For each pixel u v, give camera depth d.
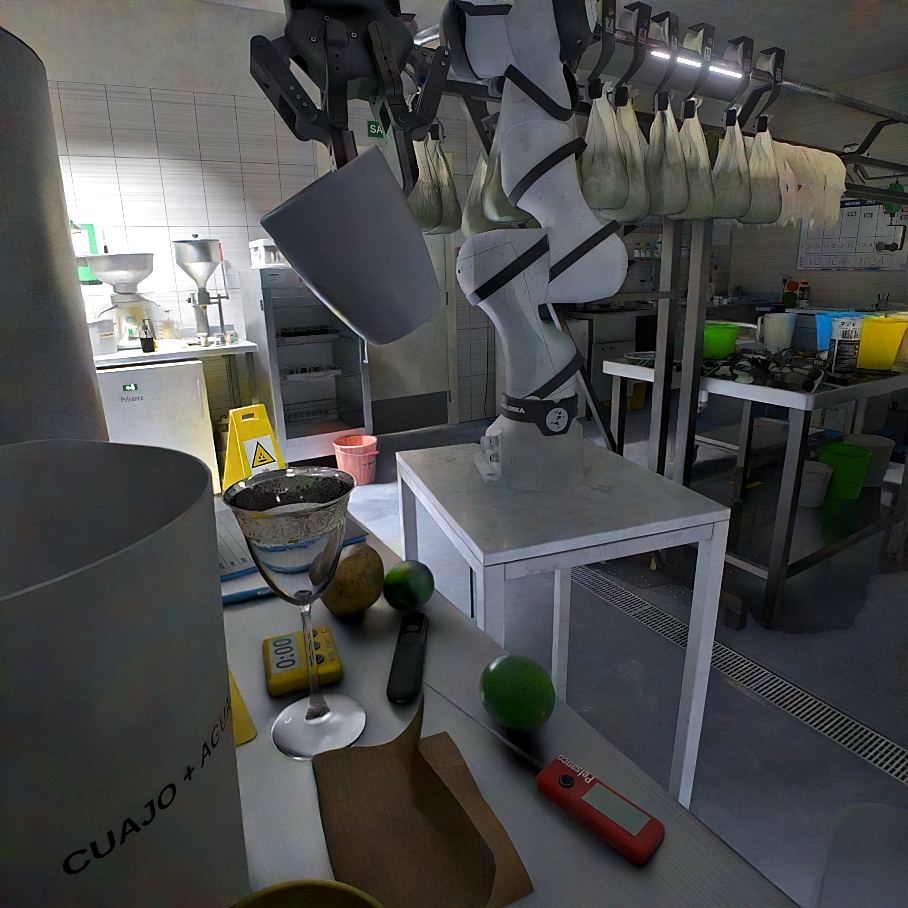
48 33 3.063
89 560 0.345
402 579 0.600
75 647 0.183
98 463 0.331
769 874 1.211
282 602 0.645
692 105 1.486
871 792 1.393
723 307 5.552
